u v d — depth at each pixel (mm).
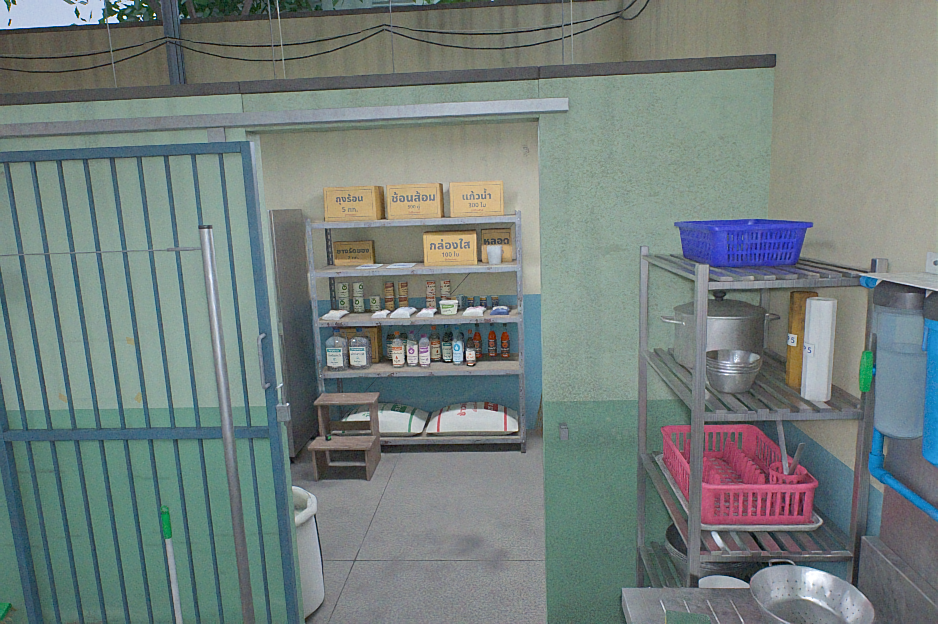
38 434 2251
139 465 2319
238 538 2050
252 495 2314
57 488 2299
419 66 4484
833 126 1606
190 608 2416
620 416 2176
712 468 1794
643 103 1985
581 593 2307
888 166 1379
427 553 3212
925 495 1280
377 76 2007
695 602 1453
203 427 2233
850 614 1337
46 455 2334
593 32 4375
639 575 2199
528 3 4355
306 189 4691
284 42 4509
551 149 2028
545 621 2658
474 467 4240
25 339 2255
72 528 2383
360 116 1979
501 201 4258
